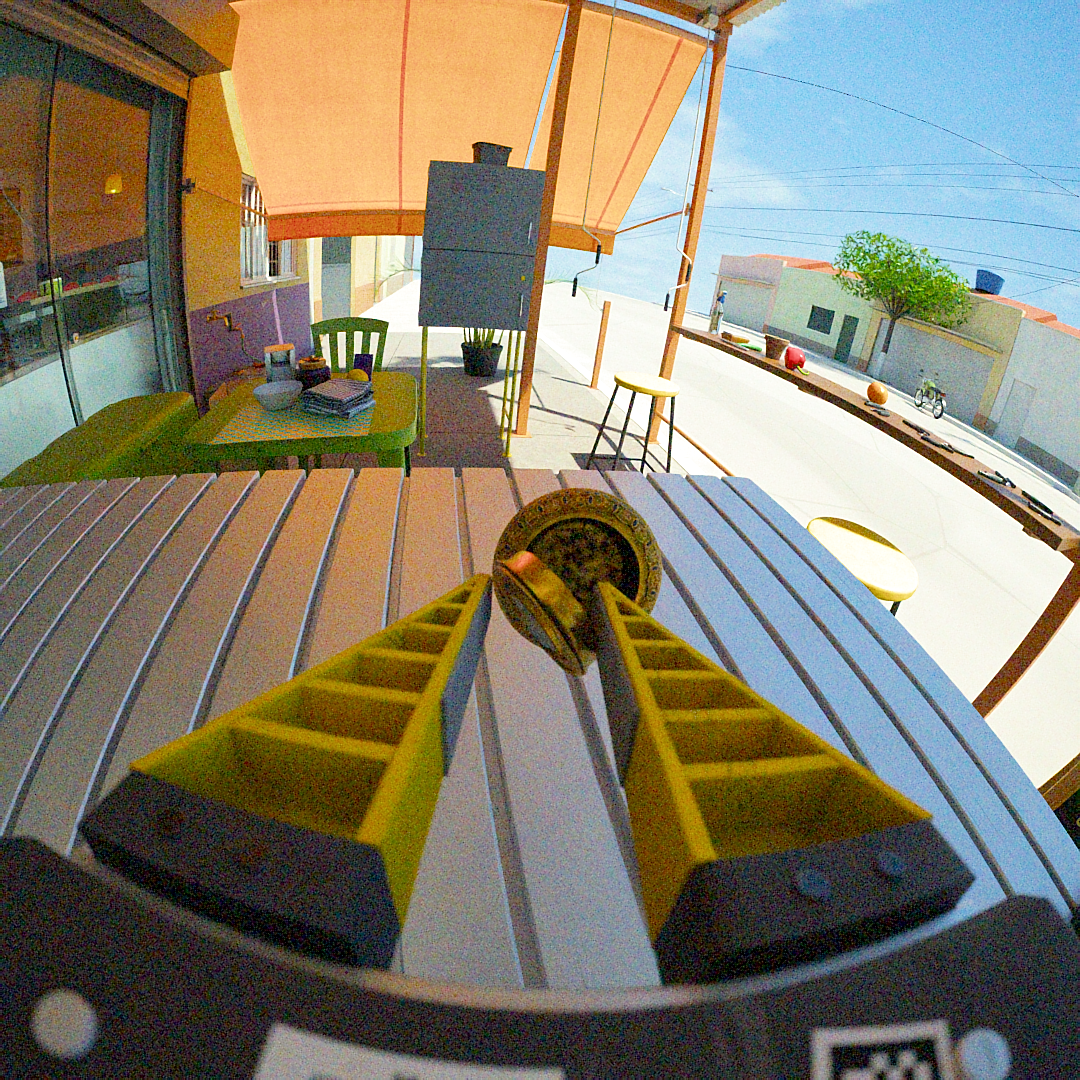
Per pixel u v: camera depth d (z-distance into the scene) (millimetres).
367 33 1643
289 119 2119
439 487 460
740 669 294
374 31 1641
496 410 3568
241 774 57
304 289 4575
